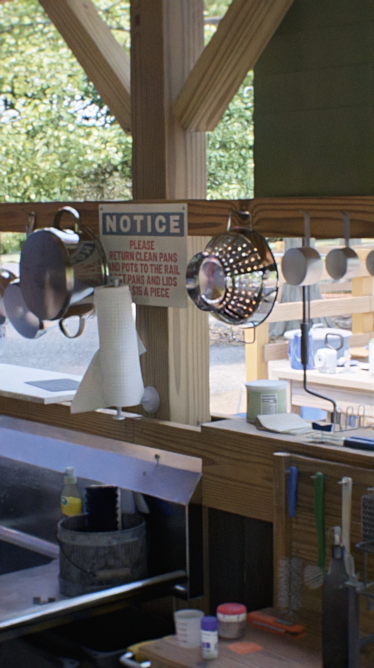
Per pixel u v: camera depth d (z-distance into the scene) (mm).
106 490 3251
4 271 3760
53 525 3564
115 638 3301
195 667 2556
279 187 3174
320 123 3053
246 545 3273
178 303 3155
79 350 15748
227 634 2720
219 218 3017
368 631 2728
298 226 2822
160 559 3208
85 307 3367
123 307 3196
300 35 3084
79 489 3454
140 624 3215
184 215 3111
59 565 3172
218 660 2593
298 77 3098
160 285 3202
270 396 3109
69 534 3104
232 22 3022
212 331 17734
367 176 2954
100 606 2967
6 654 3069
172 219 3147
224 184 49136
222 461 3078
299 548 2868
